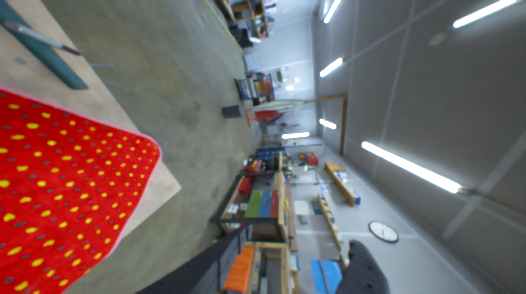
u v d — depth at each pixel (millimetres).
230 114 2231
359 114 2614
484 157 1037
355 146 2974
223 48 2817
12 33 132
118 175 196
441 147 1316
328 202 2140
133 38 985
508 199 954
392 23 1611
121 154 206
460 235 1280
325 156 3830
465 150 1141
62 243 139
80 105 174
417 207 1689
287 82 4897
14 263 116
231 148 2378
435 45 1227
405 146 1715
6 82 129
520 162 879
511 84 864
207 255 60
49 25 160
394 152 1909
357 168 2984
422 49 1338
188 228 1187
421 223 1611
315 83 4802
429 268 1211
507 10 834
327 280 1114
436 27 1198
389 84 1800
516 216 932
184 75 1470
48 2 623
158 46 1193
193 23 1825
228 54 3076
